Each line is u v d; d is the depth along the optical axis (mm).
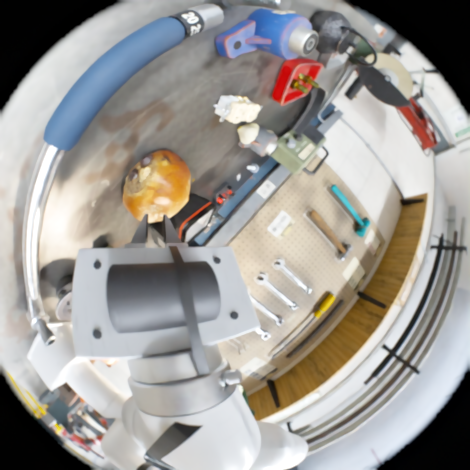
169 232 142
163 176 143
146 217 140
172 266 86
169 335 74
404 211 645
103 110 58
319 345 697
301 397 466
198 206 310
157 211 166
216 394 56
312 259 684
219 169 349
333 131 688
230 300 106
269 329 692
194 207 306
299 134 449
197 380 57
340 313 686
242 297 112
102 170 104
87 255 73
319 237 682
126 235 222
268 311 678
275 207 683
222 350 697
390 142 676
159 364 57
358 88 431
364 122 679
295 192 680
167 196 158
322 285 685
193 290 80
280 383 657
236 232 707
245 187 677
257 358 695
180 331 78
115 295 58
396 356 575
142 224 133
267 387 693
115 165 115
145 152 138
